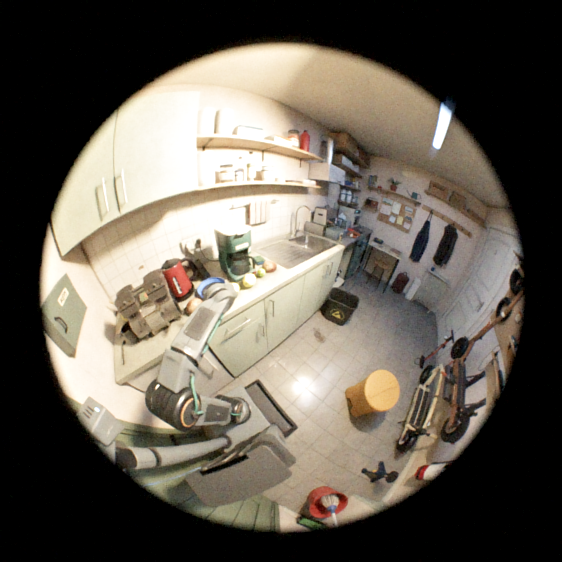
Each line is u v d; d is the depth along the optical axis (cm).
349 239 162.7
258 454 14.6
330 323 174.2
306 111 69.1
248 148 75.7
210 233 96.3
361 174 189.5
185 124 25.2
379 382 79.3
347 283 241.9
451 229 107.7
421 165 93.6
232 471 10.6
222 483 7.6
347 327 169.1
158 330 50.9
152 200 37.8
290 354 141.3
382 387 75.6
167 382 17.4
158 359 44.3
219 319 34.1
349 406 95.4
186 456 13.8
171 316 54.3
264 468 12.2
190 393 18.9
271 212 127.5
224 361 85.3
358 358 135.0
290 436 77.2
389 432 64.2
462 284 109.8
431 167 79.3
